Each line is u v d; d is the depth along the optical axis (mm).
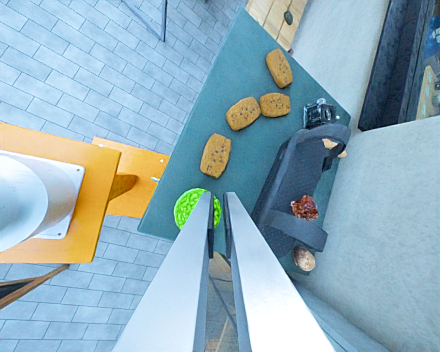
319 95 369
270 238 245
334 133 207
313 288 342
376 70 400
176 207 204
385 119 403
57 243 250
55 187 208
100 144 936
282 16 883
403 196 279
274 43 315
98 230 271
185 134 243
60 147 252
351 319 273
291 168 265
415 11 448
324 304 300
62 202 221
